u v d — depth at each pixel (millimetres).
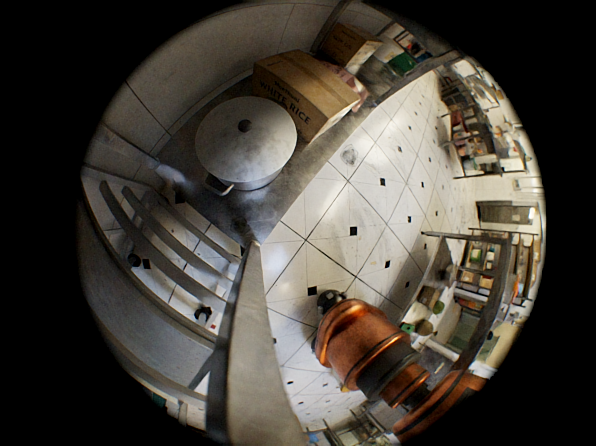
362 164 905
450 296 1871
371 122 928
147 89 115
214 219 434
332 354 530
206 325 496
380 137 961
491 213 2021
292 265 784
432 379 892
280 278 765
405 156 1074
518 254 732
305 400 906
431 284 955
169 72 133
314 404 960
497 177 1729
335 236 862
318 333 647
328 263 857
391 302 1110
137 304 119
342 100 371
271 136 318
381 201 976
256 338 84
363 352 431
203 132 264
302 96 332
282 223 754
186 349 150
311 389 911
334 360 503
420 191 1166
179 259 575
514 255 937
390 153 1001
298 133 505
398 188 1040
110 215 224
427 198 1221
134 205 272
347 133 585
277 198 503
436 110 1485
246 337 79
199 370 154
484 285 1234
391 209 1018
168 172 358
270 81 325
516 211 1188
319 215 820
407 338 468
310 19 222
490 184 1942
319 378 924
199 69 217
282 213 512
